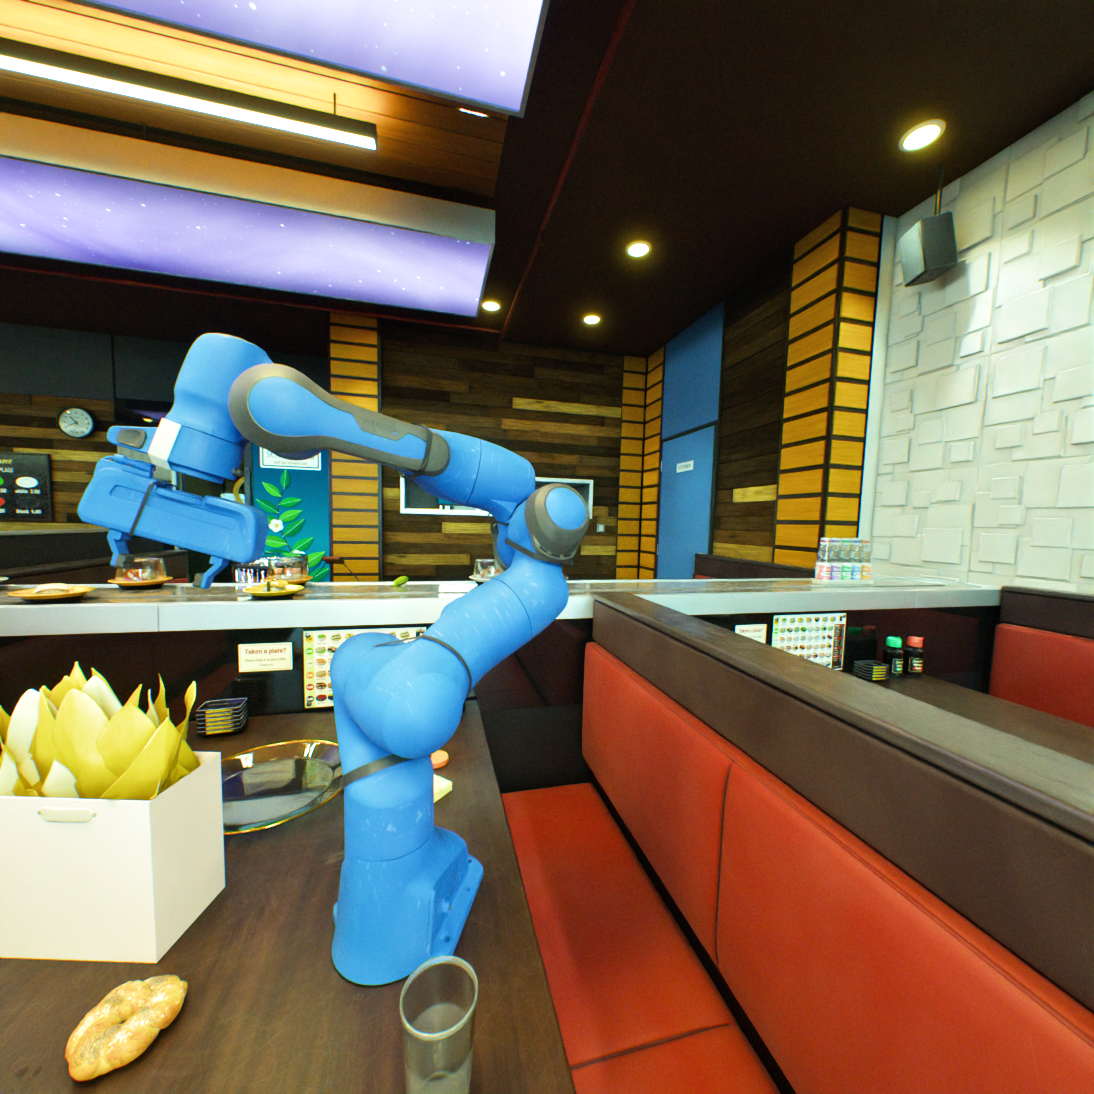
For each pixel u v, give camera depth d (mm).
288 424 515
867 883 496
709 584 1799
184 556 2634
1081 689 1623
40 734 551
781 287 2846
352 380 3839
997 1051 376
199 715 1081
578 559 4593
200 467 554
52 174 1906
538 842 1163
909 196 2305
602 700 1246
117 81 1617
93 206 2100
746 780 689
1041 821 379
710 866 763
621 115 1889
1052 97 1765
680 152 2069
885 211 2418
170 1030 475
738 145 2023
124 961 546
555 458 4444
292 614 1218
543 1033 481
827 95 1780
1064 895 362
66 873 538
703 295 3344
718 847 746
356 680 514
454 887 635
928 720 514
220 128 1983
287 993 514
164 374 4494
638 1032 735
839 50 1611
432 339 4066
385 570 4133
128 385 4429
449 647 538
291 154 2116
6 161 1841
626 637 1179
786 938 597
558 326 3934
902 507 2429
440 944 567
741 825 687
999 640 1864
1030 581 1906
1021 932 389
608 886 1027
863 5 1471
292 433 521
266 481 3950
